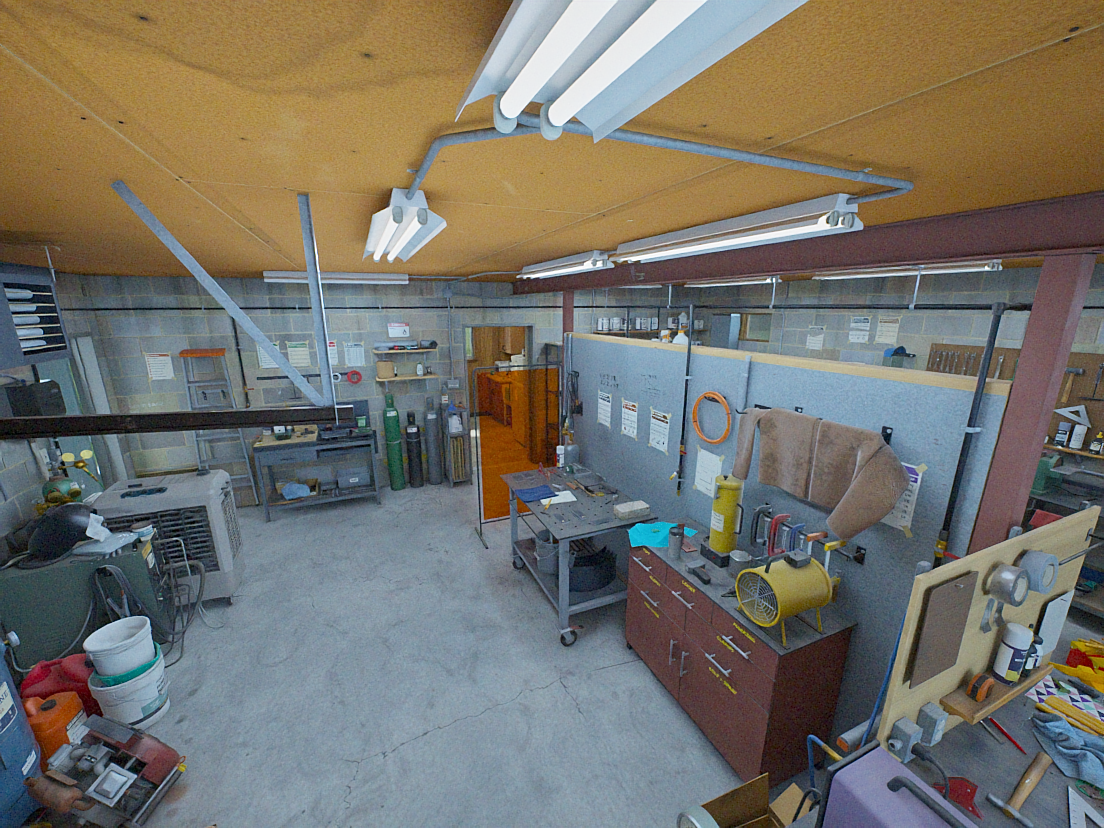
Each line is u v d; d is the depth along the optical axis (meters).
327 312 5.279
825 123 0.818
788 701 2.017
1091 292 3.434
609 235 2.101
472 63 0.614
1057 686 1.697
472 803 2.156
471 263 3.439
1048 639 1.668
